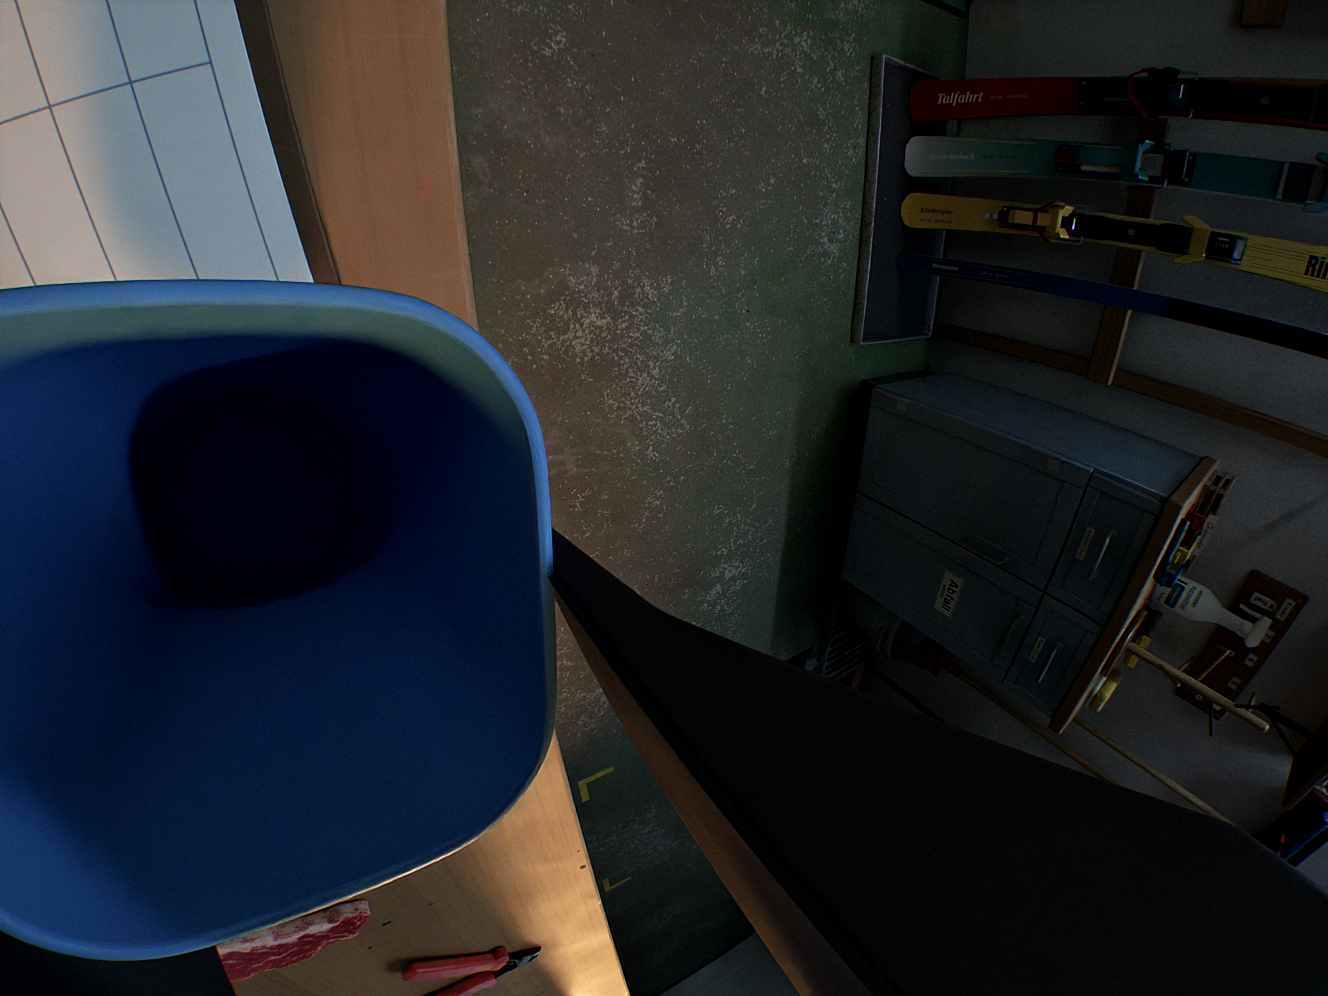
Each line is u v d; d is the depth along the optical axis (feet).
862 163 3.567
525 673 0.209
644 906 7.404
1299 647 2.719
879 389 4.283
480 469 0.208
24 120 0.220
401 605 0.304
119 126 0.259
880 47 3.160
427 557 0.278
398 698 0.257
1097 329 3.574
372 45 0.336
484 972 1.060
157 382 0.200
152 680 0.216
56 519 0.170
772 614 5.449
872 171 3.562
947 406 3.892
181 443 0.318
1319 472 2.447
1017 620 3.571
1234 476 2.905
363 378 0.227
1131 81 2.198
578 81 2.392
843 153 3.442
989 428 3.506
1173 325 3.065
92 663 0.181
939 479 4.003
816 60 2.982
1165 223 2.574
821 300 3.960
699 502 4.207
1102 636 3.035
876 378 4.683
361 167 0.380
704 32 2.562
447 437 0.222
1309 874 2.671
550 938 1.159
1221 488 2.985
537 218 2.646
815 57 2.968
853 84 3.206
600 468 3.586
